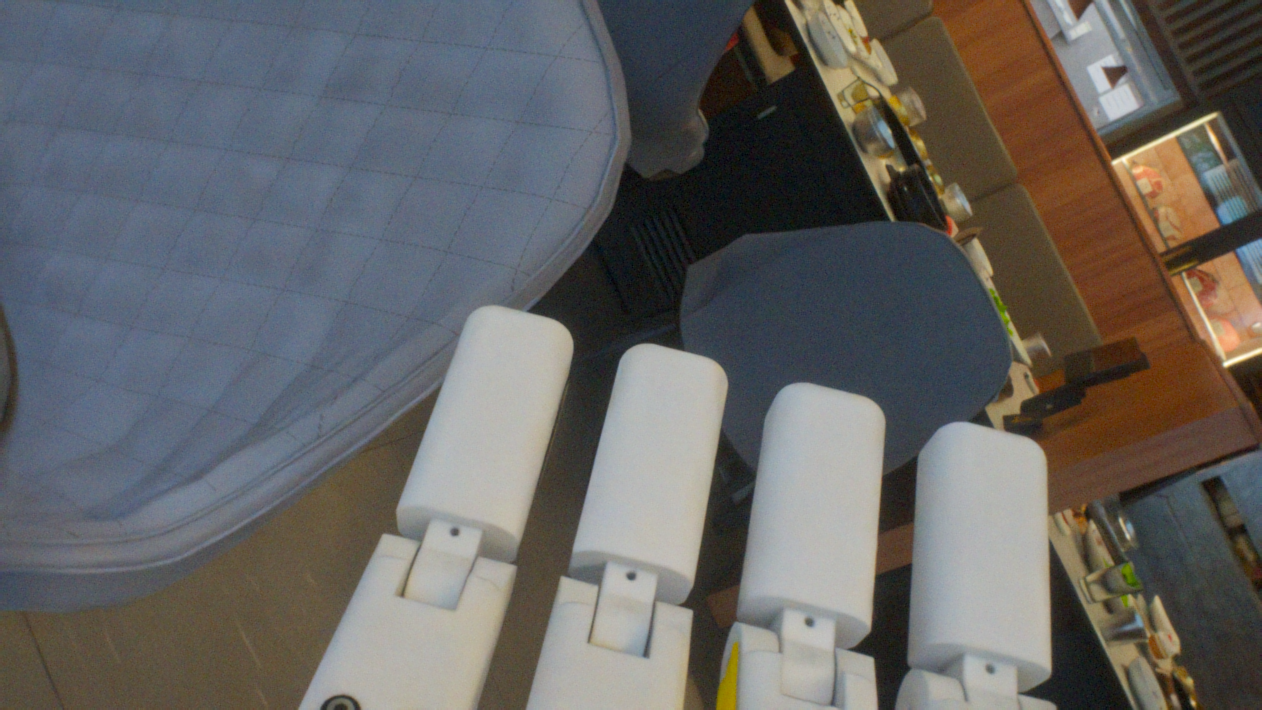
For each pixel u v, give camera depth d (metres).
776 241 1.780
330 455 0.635
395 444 1.724
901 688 0.121
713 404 0.128
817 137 2.386
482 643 0.106
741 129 2.454
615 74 0.630
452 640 0.104
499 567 0.115
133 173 0.699
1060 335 3.342
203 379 0.679
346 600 1.498
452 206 0.640
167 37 0.697
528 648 1.792
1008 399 2.423
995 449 0.129
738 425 1.865
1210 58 5.373
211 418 0.672
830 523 0.121
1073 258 3.327
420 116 0.648
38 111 0.721
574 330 2.415
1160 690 2.203
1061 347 3.343
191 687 1.243
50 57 0.722
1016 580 0.120
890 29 3.434
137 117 0.699
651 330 1.958
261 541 1.418
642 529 0.117
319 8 0.666
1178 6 5.403
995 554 0.121
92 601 0.586
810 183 2.404
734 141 2.463
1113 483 2.033
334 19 0.664
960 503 0.125
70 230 0.711
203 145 0.689
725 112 2.464
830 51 2.211
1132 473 2.018
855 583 0.117
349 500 1.585
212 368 0.678
